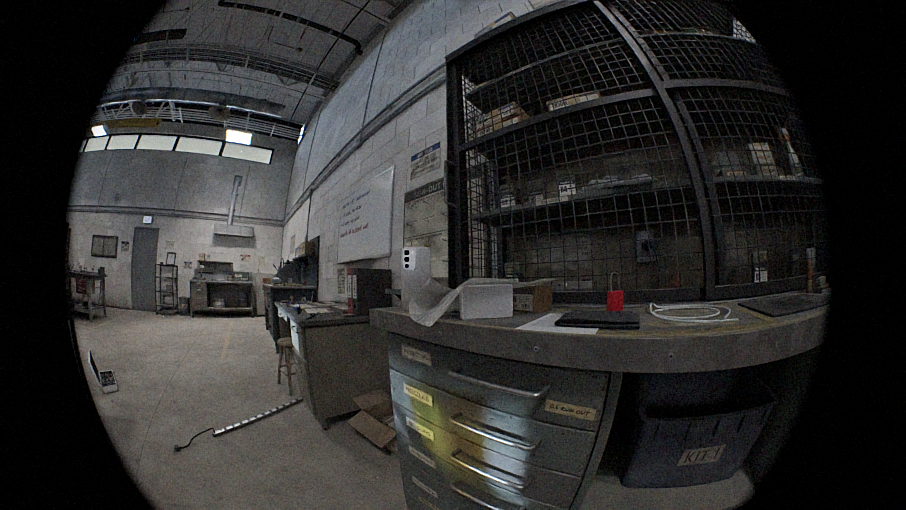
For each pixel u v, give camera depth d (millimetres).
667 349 189
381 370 1525
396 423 585
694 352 162
